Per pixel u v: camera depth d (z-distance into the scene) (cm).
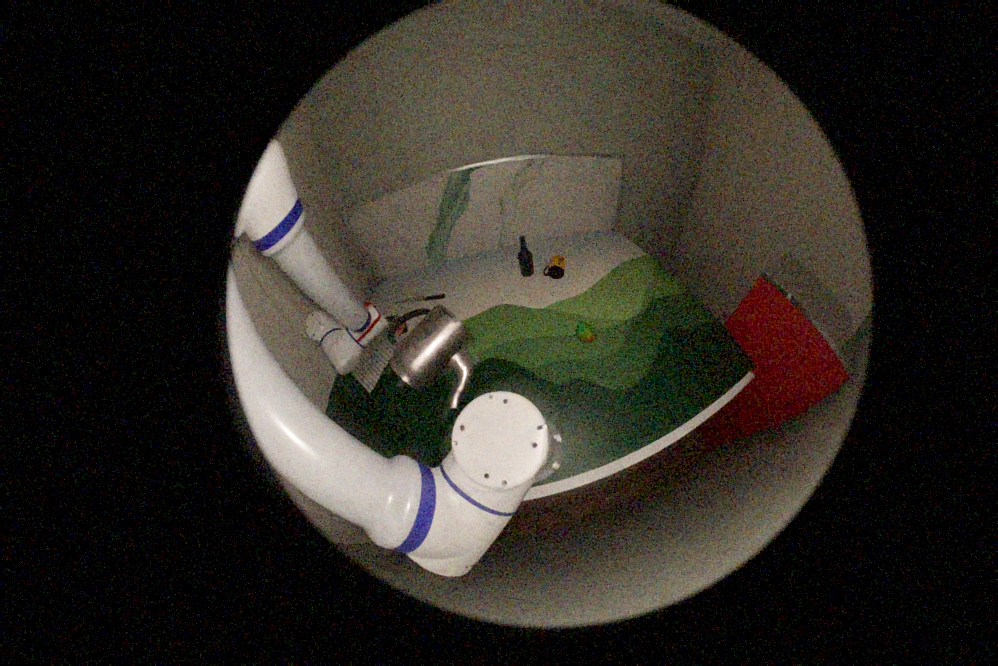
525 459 21.4
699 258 152.7
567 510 76.3
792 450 22.9
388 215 85.6
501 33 36.1
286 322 36.8
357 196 73.5
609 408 50.5
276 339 29.6
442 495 16.3
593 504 77.7
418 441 42.9
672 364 58.2
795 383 36.9
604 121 85.4
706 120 83.7
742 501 22.9
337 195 65.9
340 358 35.8
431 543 9.8
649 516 49.3
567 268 102.7
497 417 26.0
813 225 43.2
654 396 51.2
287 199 8.5
